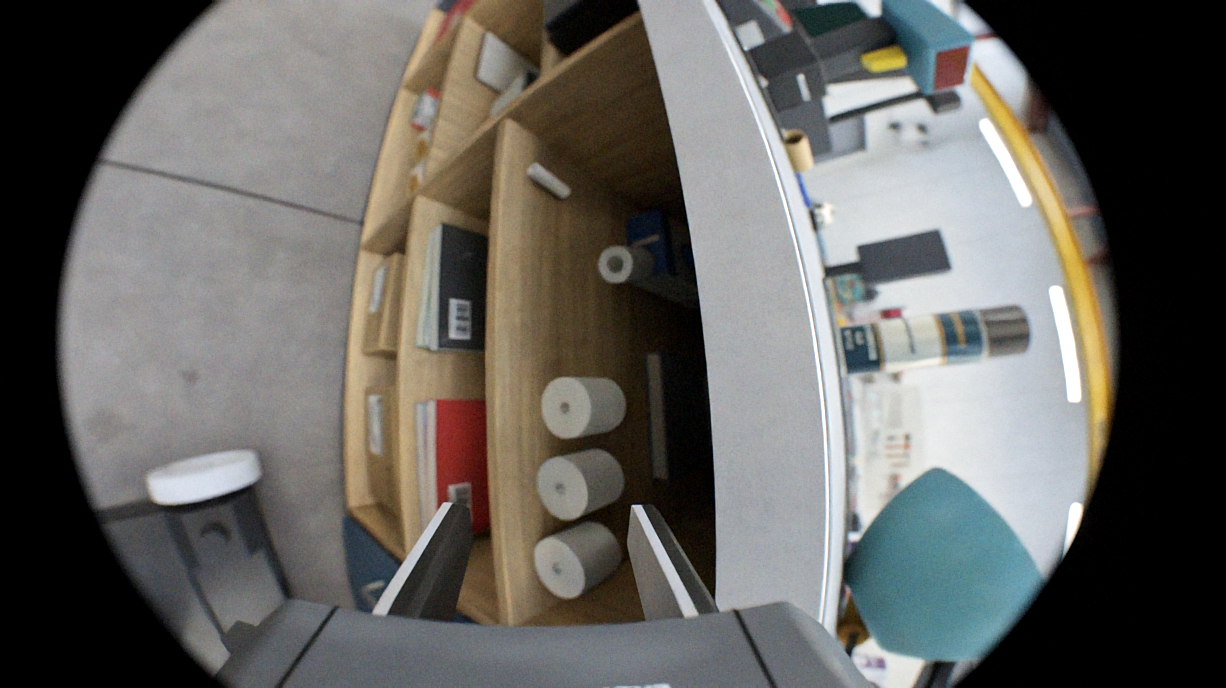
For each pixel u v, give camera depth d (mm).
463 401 474
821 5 387
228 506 383
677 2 156
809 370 107
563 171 441
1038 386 2823
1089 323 1422
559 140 422
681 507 552
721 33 138
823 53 225
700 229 138
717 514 119
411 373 479
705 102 141
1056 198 1575
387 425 569
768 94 266
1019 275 3073
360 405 663
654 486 494
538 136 411
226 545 362
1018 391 3003
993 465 3079
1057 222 1591
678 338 632
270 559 422
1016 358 3063
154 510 324
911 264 485
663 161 472
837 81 381
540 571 300
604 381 356
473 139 408
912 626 146
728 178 132
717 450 123
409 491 443
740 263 126
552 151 429
